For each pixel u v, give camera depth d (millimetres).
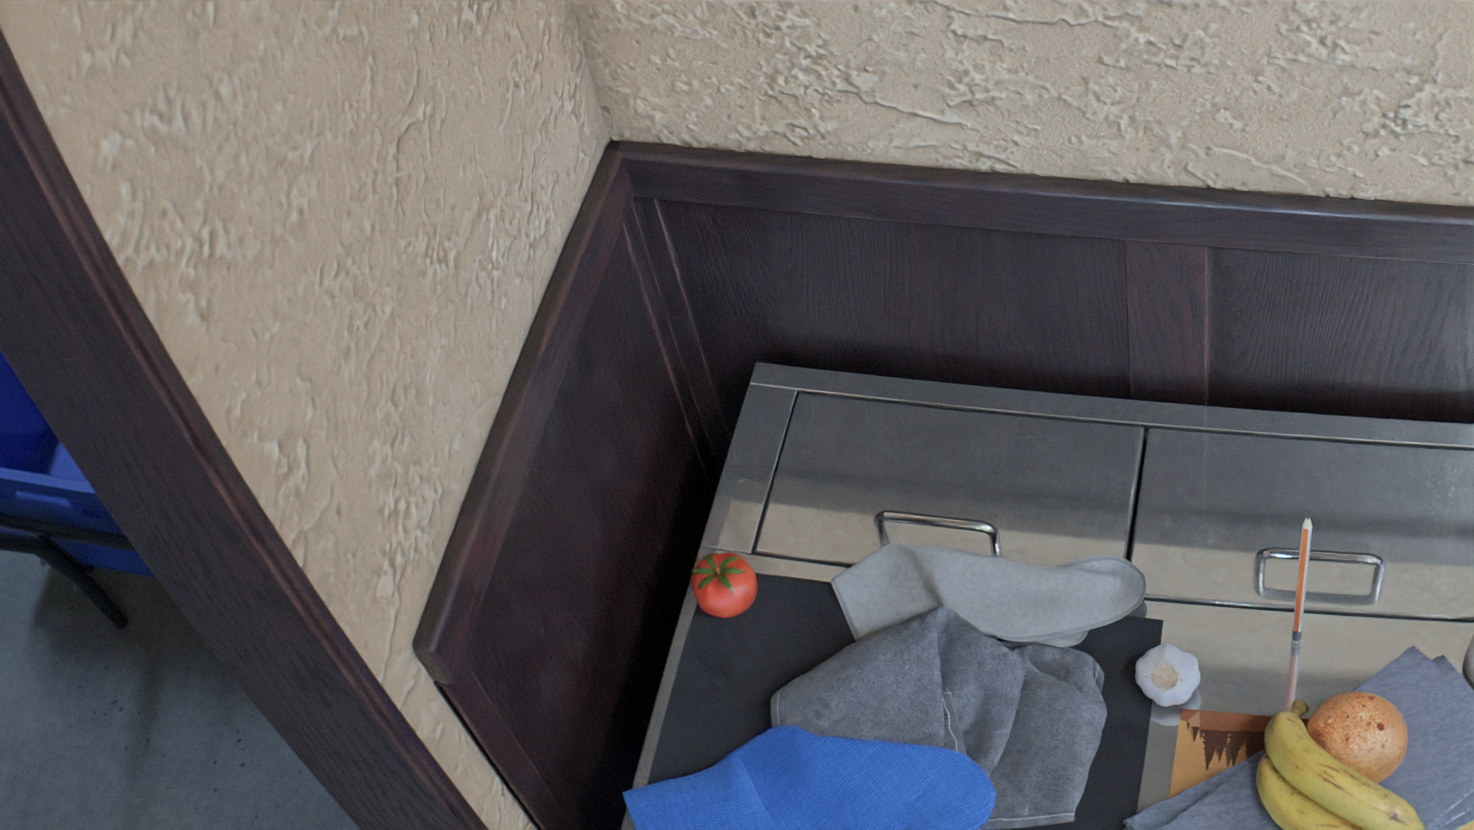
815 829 1347
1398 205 1501
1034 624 1484
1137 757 1409
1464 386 1652
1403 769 1373
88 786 2071
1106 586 1519
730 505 1584
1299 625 1468
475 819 1245
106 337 837
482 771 1290
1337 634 1496
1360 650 1484
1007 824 1357
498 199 1332
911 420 1657
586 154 1507
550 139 1428
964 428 1651
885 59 1459
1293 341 1630
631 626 1620
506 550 1338
